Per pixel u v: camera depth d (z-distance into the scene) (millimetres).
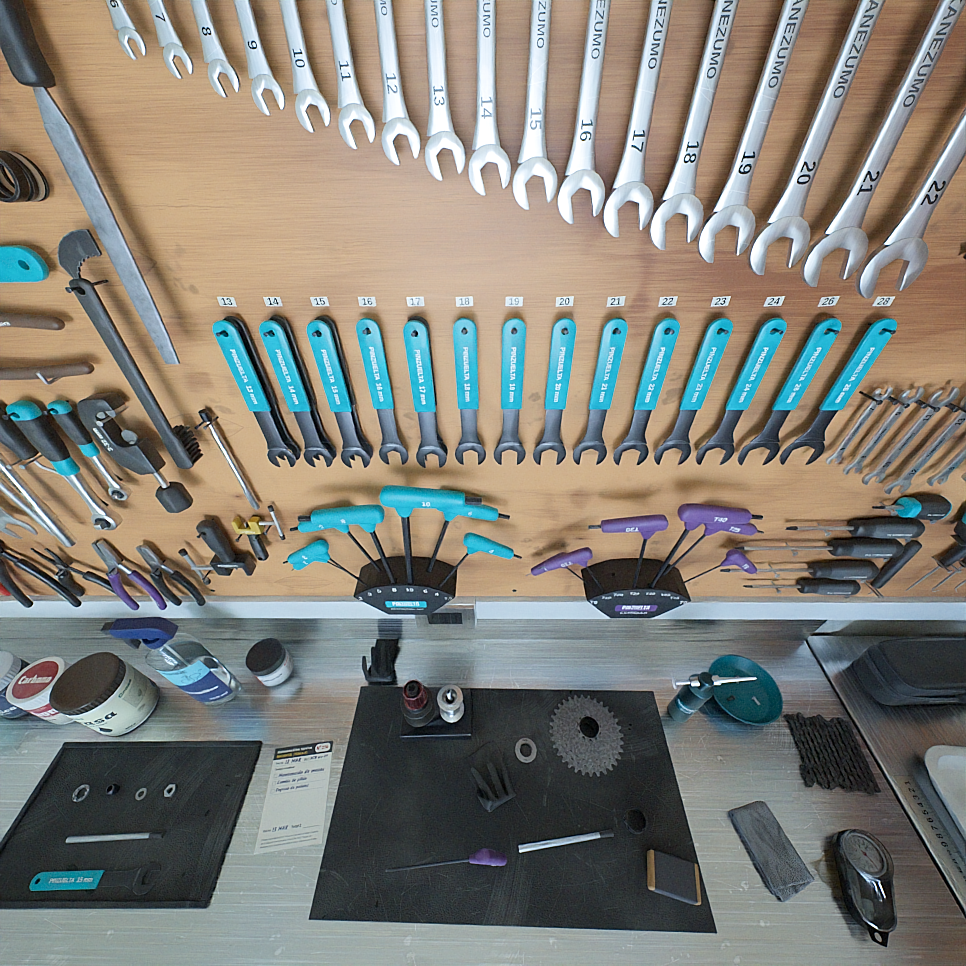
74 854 663
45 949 591
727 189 331
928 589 769
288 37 282
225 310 432
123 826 688
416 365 444
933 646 791
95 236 387
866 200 333
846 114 323
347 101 302
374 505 564
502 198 363
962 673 754
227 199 366
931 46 278
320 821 690
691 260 394
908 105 297
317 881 635
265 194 363
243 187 359
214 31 281
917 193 332
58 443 529
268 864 653
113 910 619
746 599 792
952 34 293
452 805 701
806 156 316
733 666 847
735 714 783
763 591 780
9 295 425
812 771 723
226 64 291
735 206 337
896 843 658
